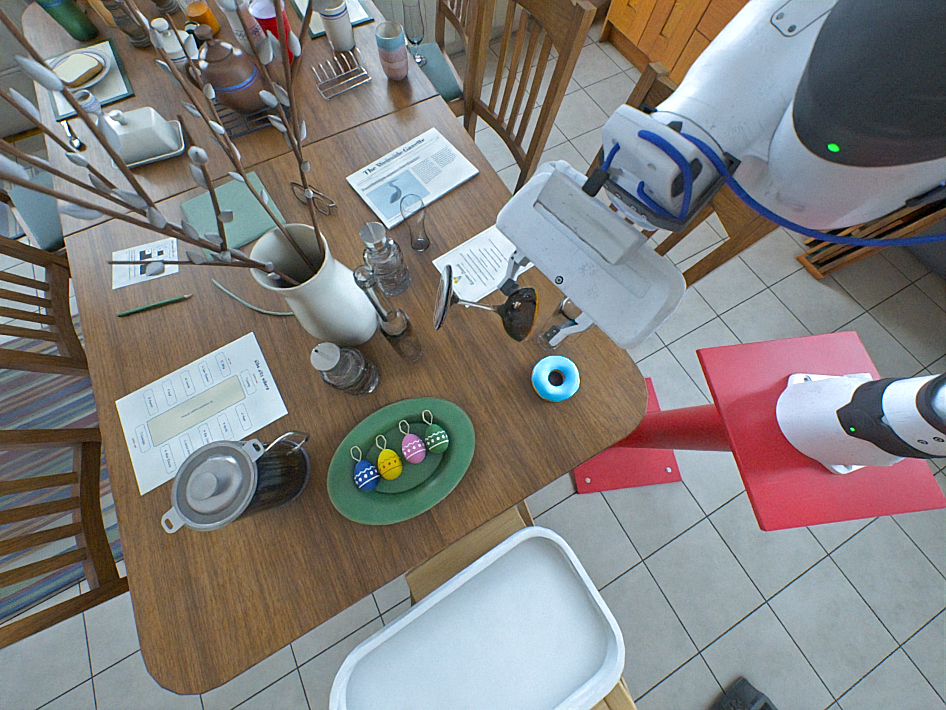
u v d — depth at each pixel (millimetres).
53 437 708
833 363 609
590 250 283
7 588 1169
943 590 1165
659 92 611
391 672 501
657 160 195
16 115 1784
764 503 535
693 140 216
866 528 1226
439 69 1331
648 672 1094
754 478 547
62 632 1134
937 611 1146
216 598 524
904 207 1323
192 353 653
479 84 1061
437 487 557
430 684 497
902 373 1410
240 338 661
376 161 799
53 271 898
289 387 631
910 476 548
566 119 1883
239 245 727
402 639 514
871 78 130
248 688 1084
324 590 527
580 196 229
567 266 291
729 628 1132
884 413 443
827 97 144
